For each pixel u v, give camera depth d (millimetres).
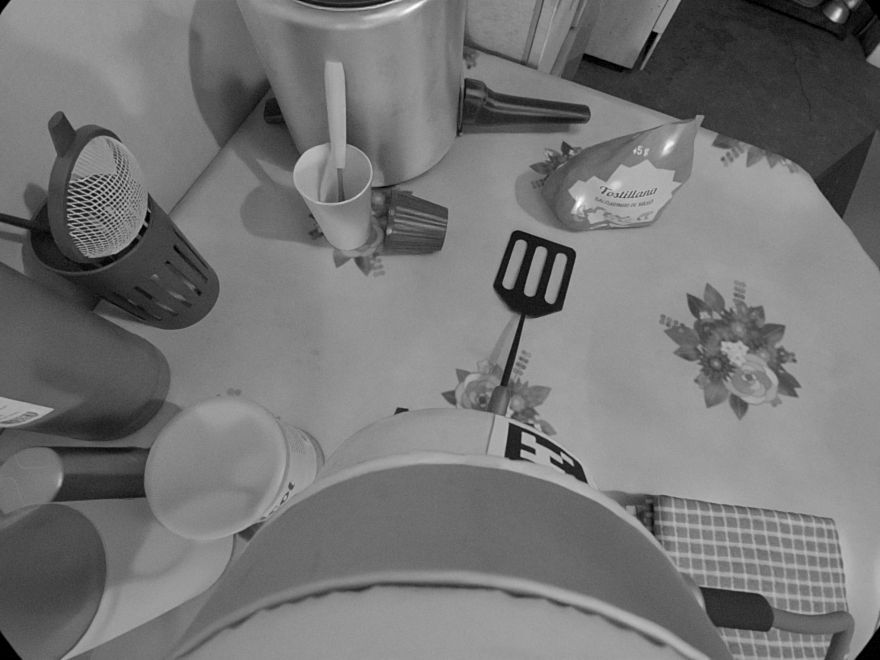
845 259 535
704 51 1900
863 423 455
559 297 491
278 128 549
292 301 474
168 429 277
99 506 246
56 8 311
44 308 284
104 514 239
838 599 332
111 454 354
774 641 319
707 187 569
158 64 413
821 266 532
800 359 484
